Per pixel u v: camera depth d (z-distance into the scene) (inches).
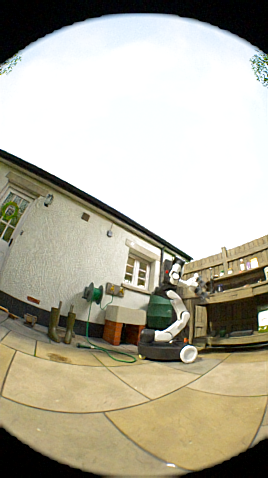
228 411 8.49
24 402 5.21
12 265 58.66
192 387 22.31
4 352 14.45
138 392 21.06
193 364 41.54
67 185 89.90
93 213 109.36
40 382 13.07
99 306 89.54
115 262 109.56
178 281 59.38
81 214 101.78
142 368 37.86
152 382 26.85
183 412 12.16
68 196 97.86
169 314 96.68
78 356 36.83
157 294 67.38
